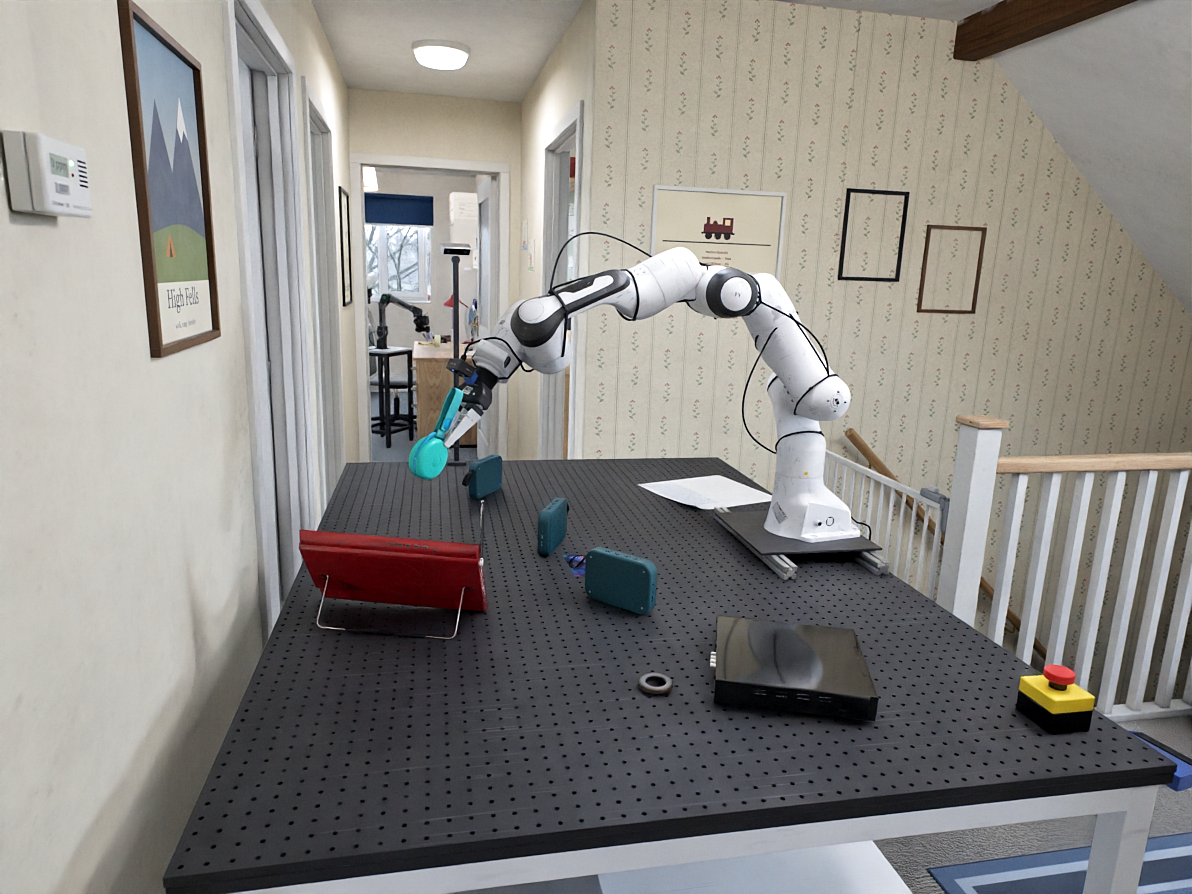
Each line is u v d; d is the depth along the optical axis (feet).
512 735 3.529
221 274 5.213
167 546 4.044
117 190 3.454
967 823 3.383
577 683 3.991
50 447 2.799
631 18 9.017
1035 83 9.906
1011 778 3.357
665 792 3.179
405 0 9.756
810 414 5.679
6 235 2.529
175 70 4.280
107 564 3.283
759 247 9.930
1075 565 8.162
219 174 5.208
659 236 9.624
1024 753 3.540
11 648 2.524
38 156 2.528
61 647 2.866
